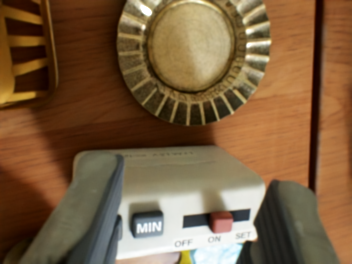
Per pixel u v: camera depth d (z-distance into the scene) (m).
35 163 0.215
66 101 0.211
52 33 0.195
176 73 0.224
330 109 0.273
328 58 0.260
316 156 0.285
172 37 0.217
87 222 0.074
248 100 0.249
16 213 0.220
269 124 0.259
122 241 0.167
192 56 0.224
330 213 0.303
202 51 0.226
